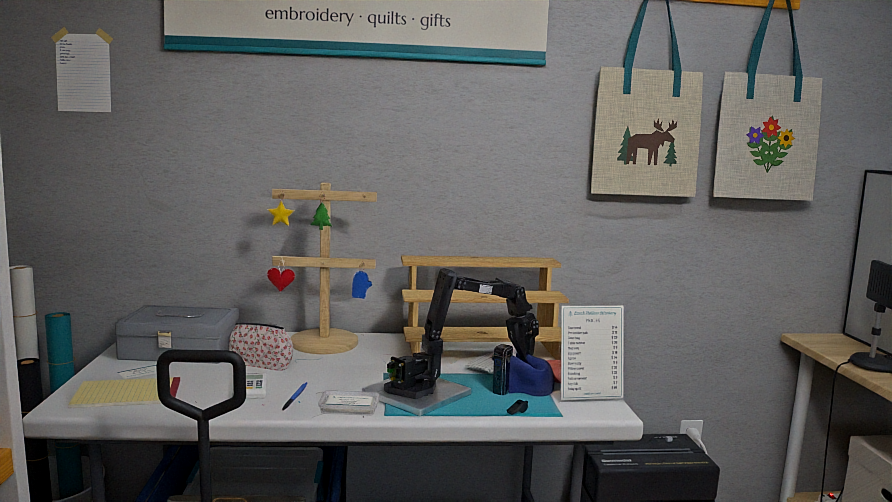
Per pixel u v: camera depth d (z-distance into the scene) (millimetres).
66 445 1771
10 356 1071
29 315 1723
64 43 1764
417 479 2069
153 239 1876
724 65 1926
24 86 1775
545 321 1856
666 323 2049
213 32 1773
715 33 1907
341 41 1806
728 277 2040
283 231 1903
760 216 2015
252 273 1916
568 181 1947
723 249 2023
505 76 1880
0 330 1048
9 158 1804
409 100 1869
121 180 1841
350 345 1766
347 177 1892
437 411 1402
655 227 1993
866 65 1961
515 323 1501
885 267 1740
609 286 2013
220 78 1817
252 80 1825
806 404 2038
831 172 2010
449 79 1869
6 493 1095
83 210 1846
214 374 1560
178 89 1812
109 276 1883
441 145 1898
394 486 2067
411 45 1823
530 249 1972
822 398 2141
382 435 1347
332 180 1890
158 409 1356
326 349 1727
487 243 1958
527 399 1483
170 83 1808
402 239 1936
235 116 1837
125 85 1798
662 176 1905
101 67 1784
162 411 1347
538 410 1426
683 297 2039
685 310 2047
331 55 1831
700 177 1978
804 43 1934
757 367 2101
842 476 2200
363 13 1798
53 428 1288
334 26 1797
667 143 1891
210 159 1852
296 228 1905
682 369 2080
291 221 1900
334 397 1414
